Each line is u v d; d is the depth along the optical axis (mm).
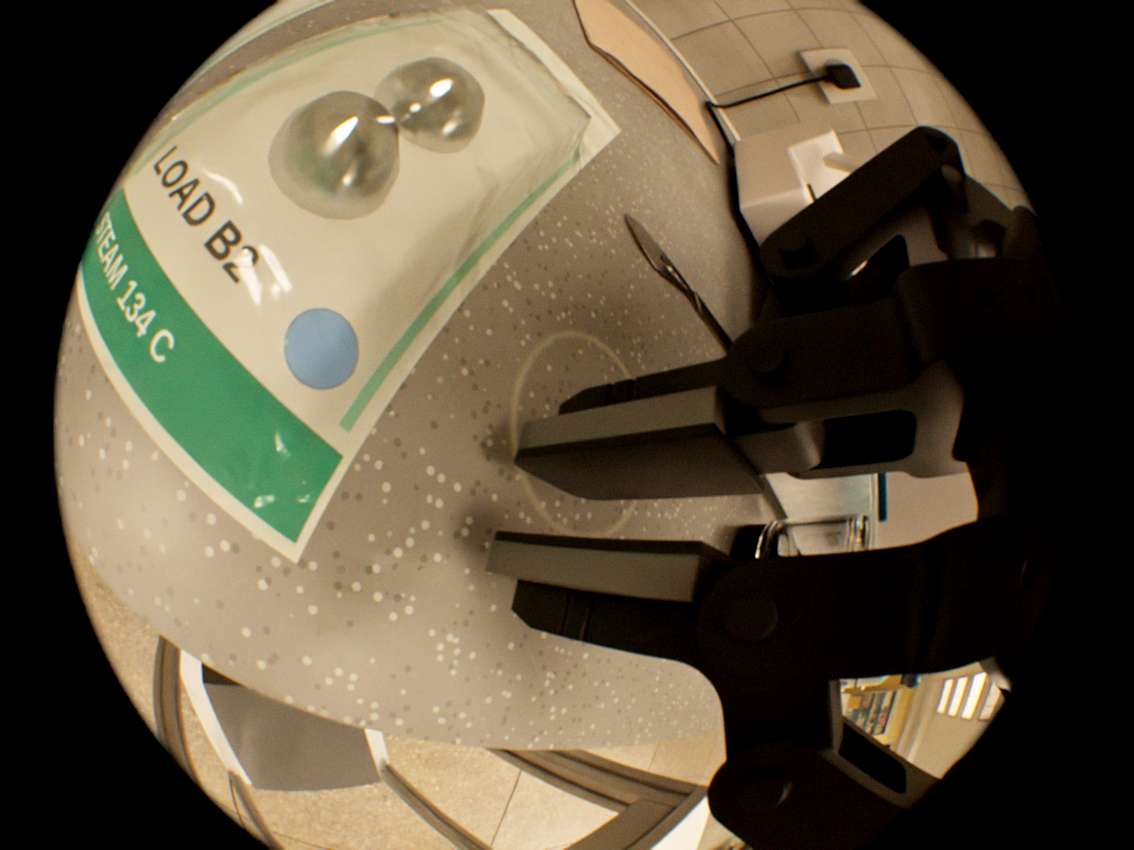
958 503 317
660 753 1708
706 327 189
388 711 60
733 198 298
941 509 334
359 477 66
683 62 346
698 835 216
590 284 123
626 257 142
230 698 377
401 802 733
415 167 78
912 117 240
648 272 153
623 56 183
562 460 66
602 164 141
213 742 334
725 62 327
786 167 248
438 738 66
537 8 131
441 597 75
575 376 113
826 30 200
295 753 428
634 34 226
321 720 501
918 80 164
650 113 198
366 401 68
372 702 59
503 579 87
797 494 206
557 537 56
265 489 52
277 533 53
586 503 110
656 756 1678
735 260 253
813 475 56
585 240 125
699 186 230
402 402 75
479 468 86
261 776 336
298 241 58
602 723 103
